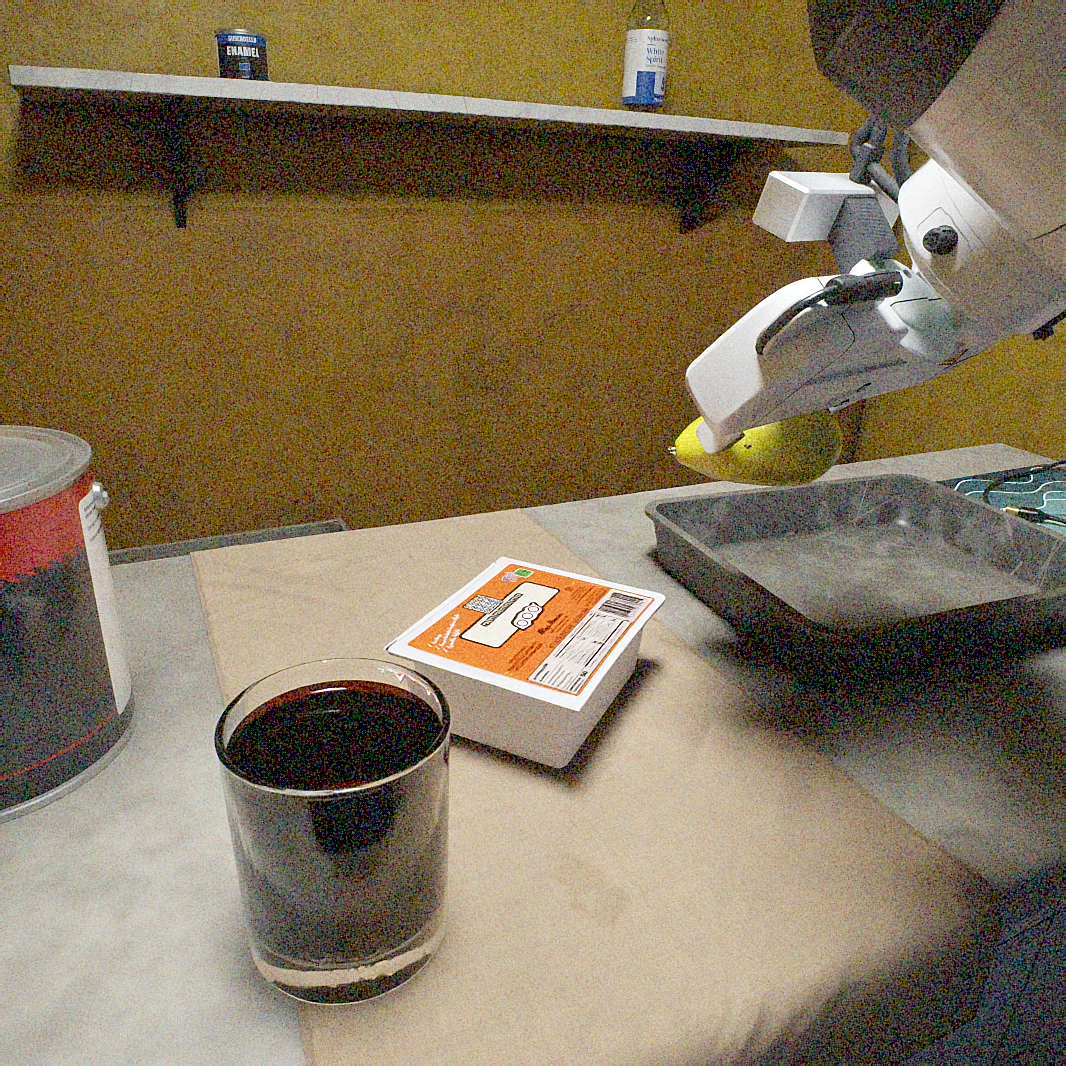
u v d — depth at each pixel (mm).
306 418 1551
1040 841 400
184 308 1391
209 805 404
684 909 354
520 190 1570
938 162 251
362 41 1360
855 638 483
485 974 321
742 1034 308
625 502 821
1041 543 653
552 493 1855
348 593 616
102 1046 287
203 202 1345
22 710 377
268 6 1283
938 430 1985
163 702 482
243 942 331
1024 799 428
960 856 389
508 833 393
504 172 1544
